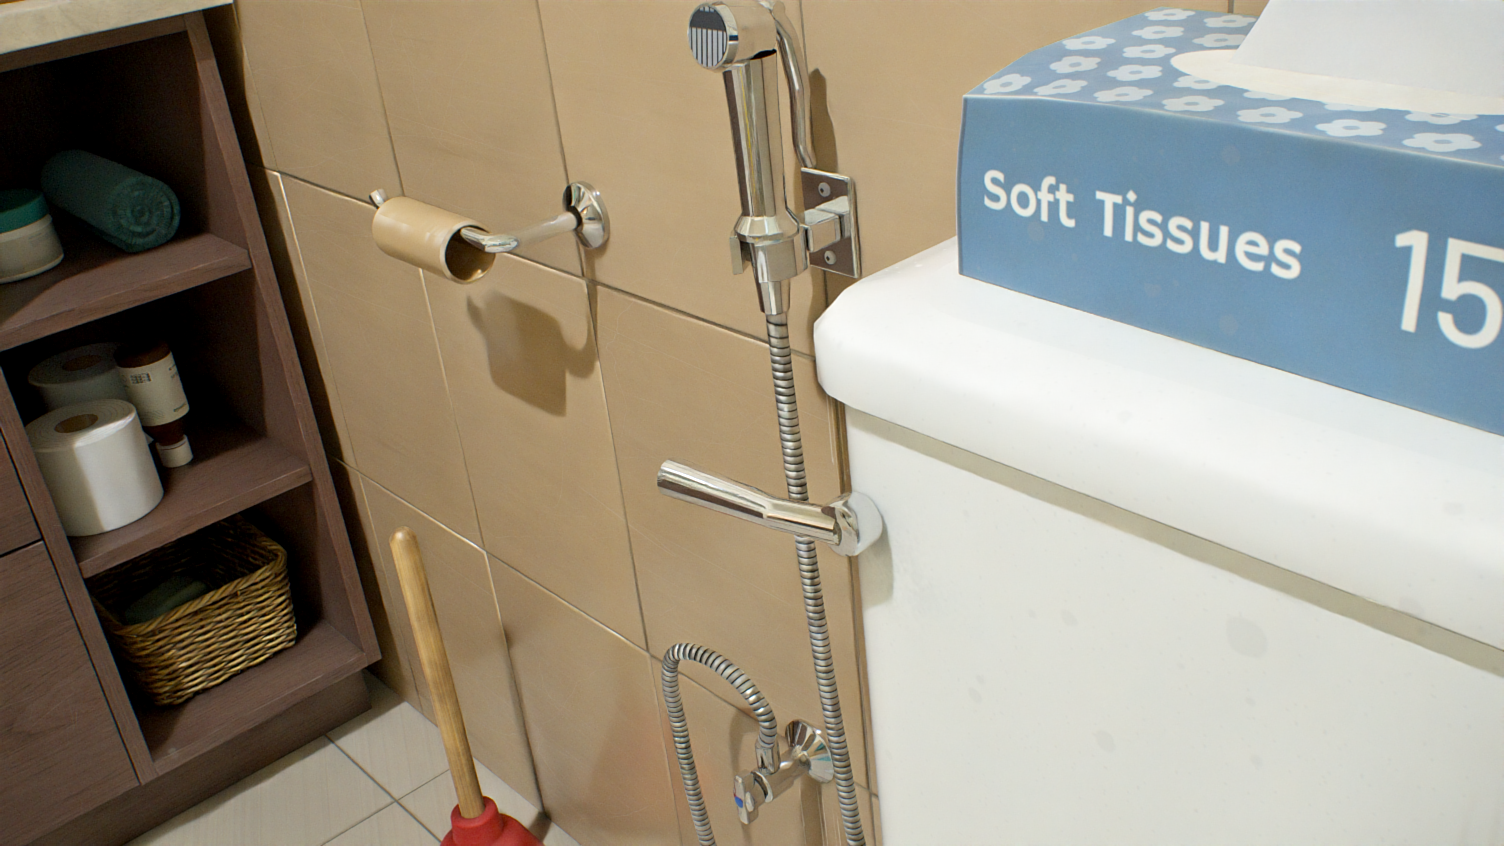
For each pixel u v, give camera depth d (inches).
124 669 63.36
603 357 41.20
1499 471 14.11
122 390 60.57
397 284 49.86
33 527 51.80
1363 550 14.22
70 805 55.75
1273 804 16.87
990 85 18.97
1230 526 15.35
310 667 62.49
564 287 41.32
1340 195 15.18
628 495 43.24
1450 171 14.09
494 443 48.91
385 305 51.32
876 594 21.26
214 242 55.79
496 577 53.29
